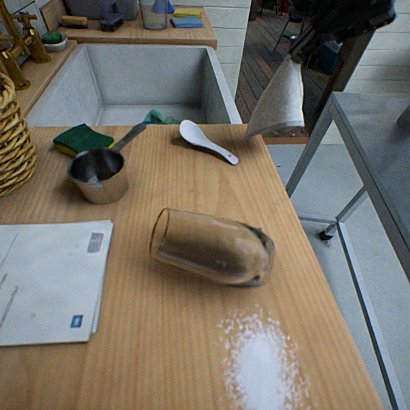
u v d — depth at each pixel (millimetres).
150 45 874
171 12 1115
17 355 230
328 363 236
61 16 931
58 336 236
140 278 284
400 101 751
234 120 561
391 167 534
